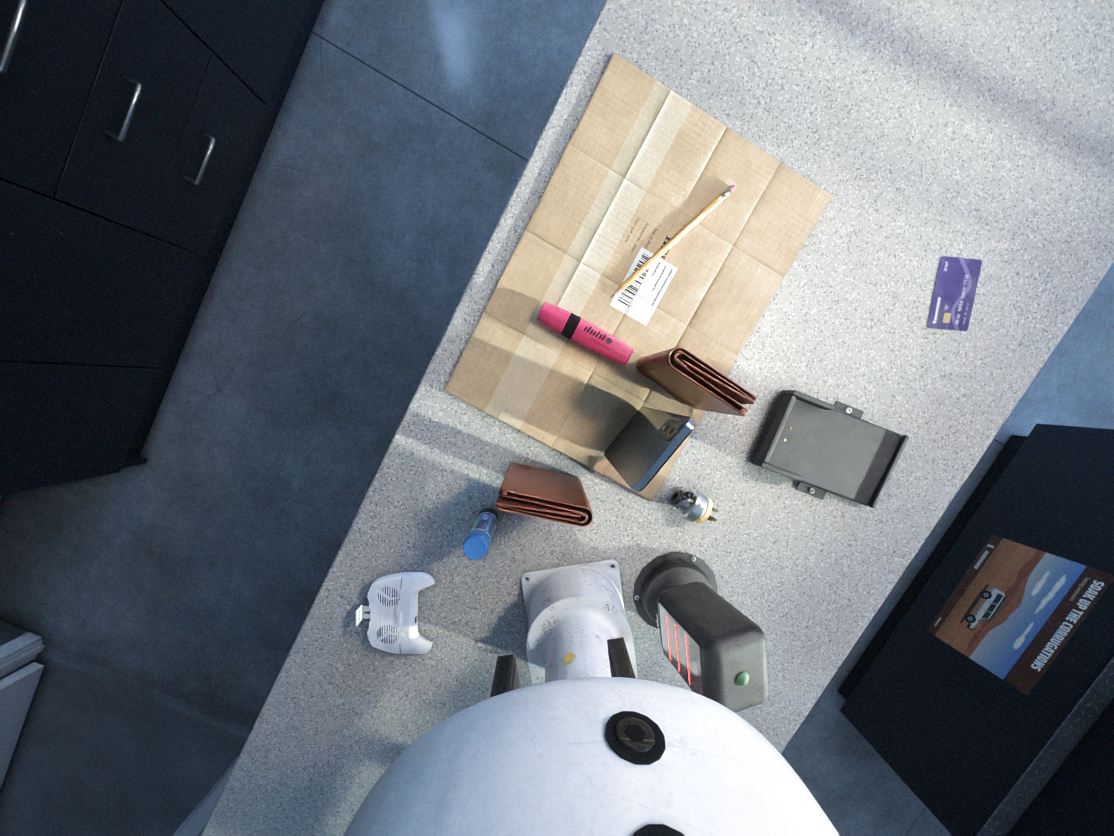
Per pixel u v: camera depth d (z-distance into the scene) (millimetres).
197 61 952
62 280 916
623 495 490
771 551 507
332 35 1230
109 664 1501
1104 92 442
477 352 455
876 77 432
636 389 467
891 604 1579
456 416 468
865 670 1566
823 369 476
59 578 1446
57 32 733
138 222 1001
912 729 1311
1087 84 440
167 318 1193
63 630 1475
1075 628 1091
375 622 485
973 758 1150
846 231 454
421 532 487
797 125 436
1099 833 941
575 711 54
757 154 435
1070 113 444
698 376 345
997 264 465
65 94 780
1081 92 441
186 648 1502
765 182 439
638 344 460
